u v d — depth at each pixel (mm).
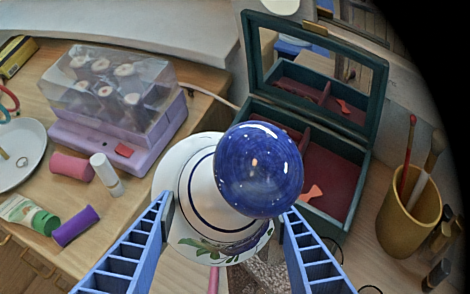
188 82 512
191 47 445
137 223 144
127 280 112
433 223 229
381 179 362
